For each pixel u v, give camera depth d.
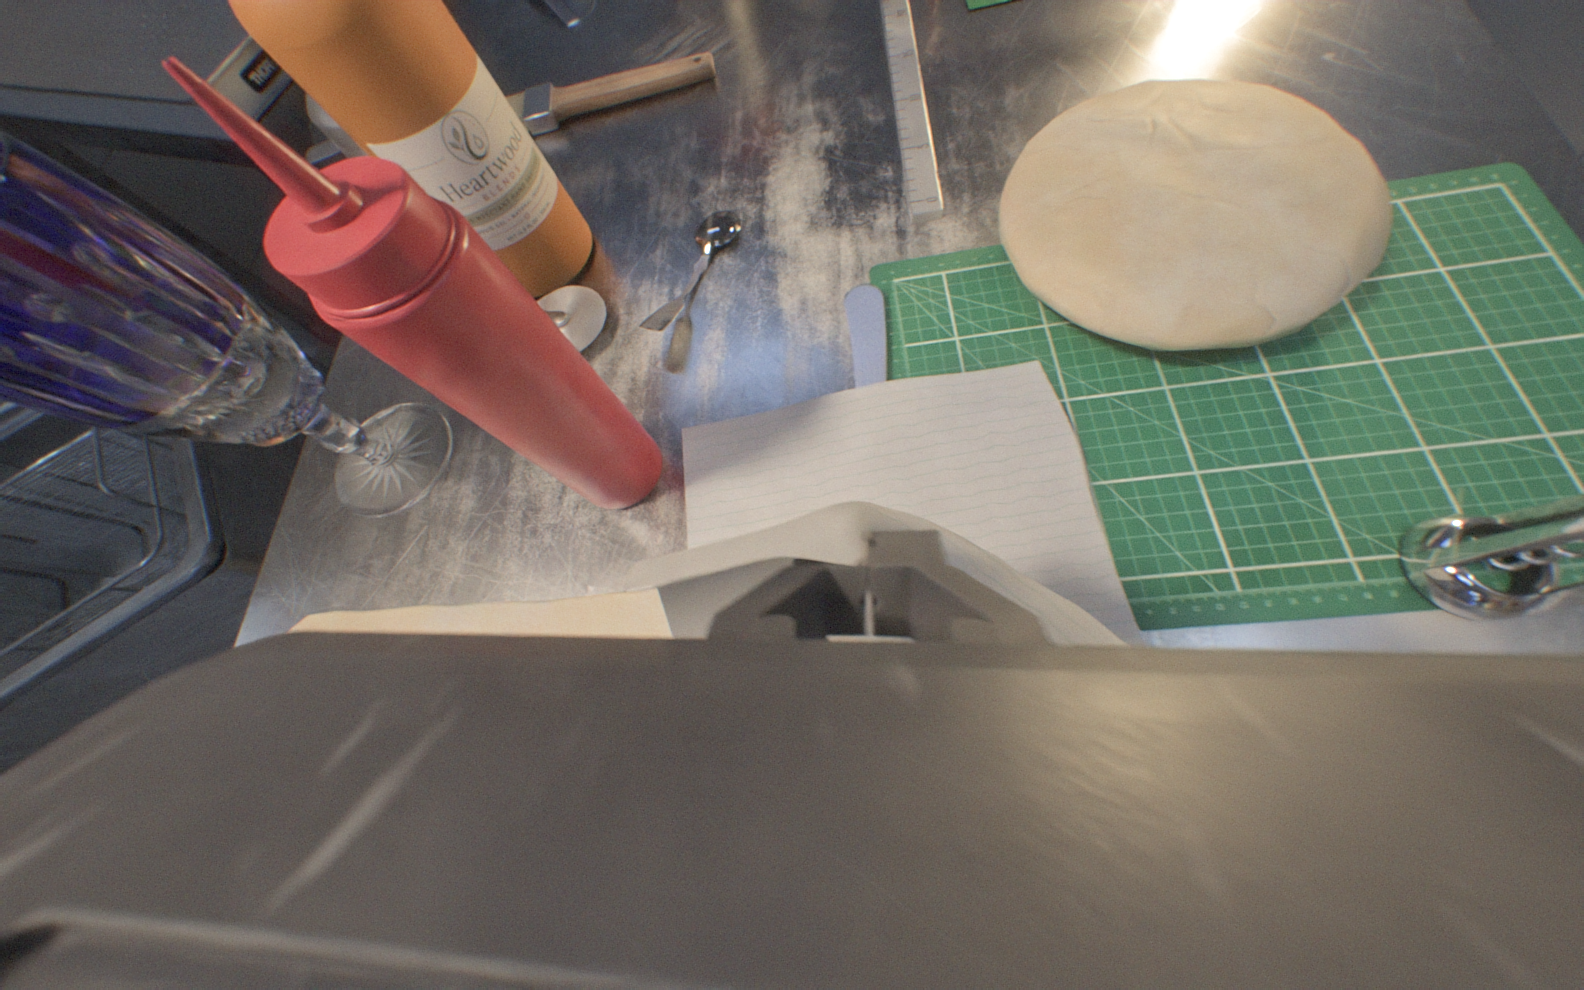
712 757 0.050
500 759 0.052
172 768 0.054
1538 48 0.822
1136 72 0.344
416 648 0.069
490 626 0.277
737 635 0.078
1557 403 0.234
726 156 0.377
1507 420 0.235
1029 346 0.284
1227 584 0.229
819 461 0.277
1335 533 0.230
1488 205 0.271
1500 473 0.228
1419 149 0.293
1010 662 0.058
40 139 0.920
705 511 0.282
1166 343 0.244
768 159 0.369
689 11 0.445
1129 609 0.230
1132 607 0.232
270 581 0.311
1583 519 0.166
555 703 0.058
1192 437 0.254
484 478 0.313
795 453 0.283
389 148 0.254
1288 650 0.058
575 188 0.390
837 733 0.051
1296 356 0.259
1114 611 0.231
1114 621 0.230
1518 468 0.228
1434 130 0.295
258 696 0.063
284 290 1.446
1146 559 0.238
